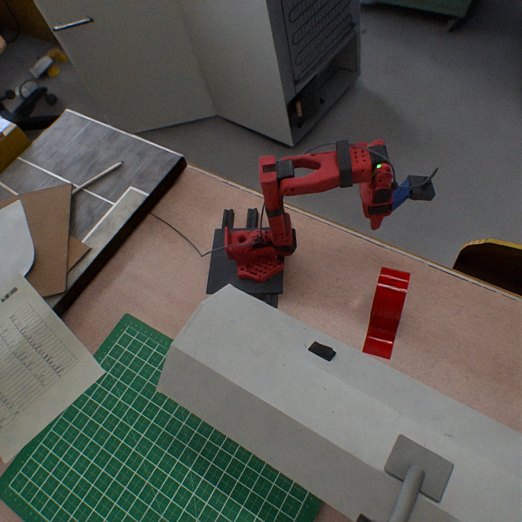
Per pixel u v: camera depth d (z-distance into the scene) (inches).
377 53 90.68
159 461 28.70
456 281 31.98
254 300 25.11
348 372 21.35
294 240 32.44
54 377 32.53
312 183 24.92
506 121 76.91
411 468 18.23
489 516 17.36
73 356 33.20
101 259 36.14
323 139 81.12
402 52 89.71
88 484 28.64
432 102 81.69
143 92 81.58
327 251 34.78
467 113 79.13
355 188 74.53
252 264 33.25
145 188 38.55
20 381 32.02
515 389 27.84
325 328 31.65
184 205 39.26
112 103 82.99
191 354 22.51
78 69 76.99
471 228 67.56
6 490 29.20
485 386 28.19
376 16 96.73
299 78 70.72
